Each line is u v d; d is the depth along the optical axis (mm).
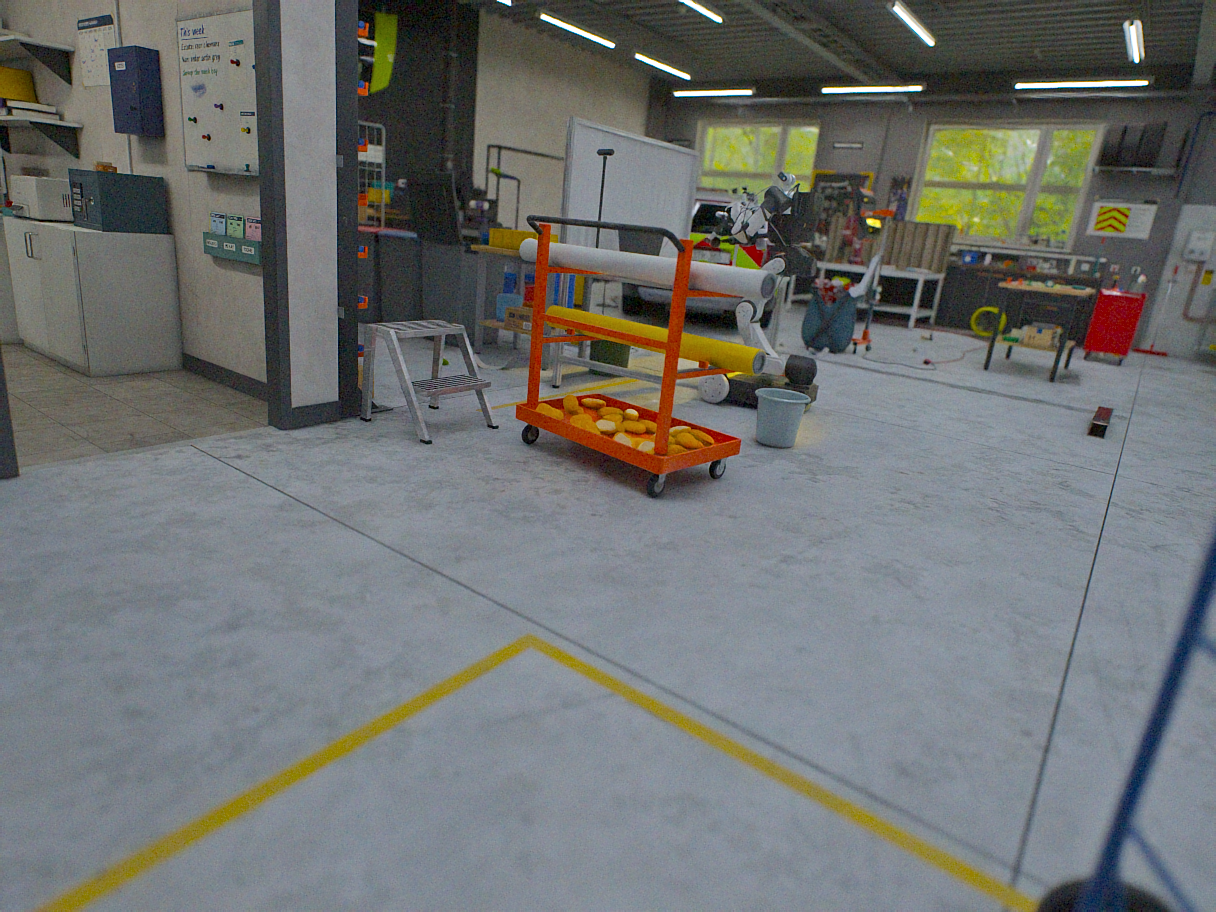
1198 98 9497
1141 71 9800
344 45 3184
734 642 1982
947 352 8337
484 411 3729
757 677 1834
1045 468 3973
